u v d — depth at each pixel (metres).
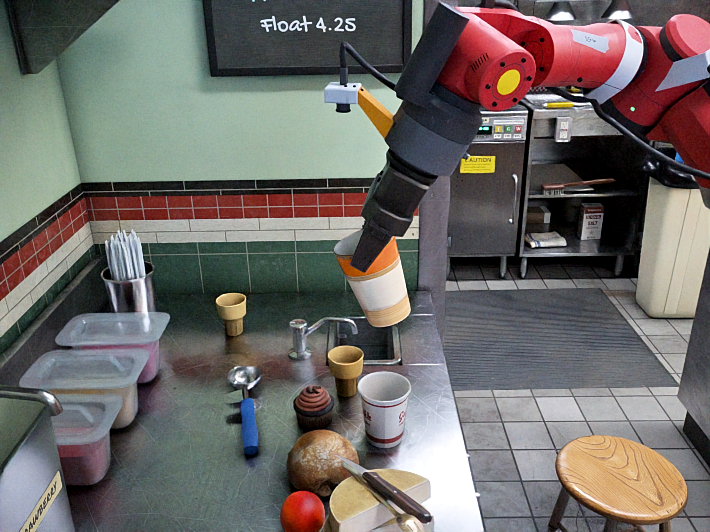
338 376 1.074
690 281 3.022
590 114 3.137
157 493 0.903
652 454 1.807
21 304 1.133
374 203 0.712
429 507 0.868
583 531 1.948
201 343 1.271
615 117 0.800
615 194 3.329
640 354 2.826
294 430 1.021
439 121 0.671
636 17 3.733
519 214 3.434
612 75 0.731
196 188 1.383
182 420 1.050
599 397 2.554
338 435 0.924
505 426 2.402
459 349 2.890
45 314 1.181
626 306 3.238
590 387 2.613
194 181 1.377
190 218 1.412
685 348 2.871
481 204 3.326
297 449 0.910
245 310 1.287
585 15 3.730
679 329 3.022
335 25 1.239
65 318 1.242
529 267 3.689
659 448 2.277
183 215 1.409
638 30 0.750
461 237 3.400
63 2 1.110
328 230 1.420
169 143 1.348
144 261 1.319
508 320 3.123
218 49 1.259
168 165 1.367
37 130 1.203
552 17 3.170
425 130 0.678
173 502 0.886
